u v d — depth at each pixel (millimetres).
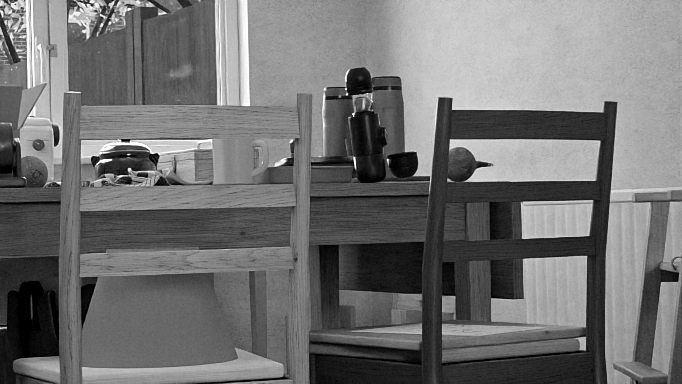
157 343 2532
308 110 2479
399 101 3492
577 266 4377
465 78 5008
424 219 3206
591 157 4443
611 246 4241
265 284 4836
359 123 3142
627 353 4186
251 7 5360
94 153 5158
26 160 3104
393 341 2755
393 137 3481
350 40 5541
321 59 5483
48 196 2778
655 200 3517
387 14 5433
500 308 4854
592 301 2868
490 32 4879
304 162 2488
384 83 3485
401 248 3642
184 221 2955
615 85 4344
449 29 5086
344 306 5369
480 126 2675
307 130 2482
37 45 5069
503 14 4815
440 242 2665
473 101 4969
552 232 4473
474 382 2723
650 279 3518
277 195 2483
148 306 2552
